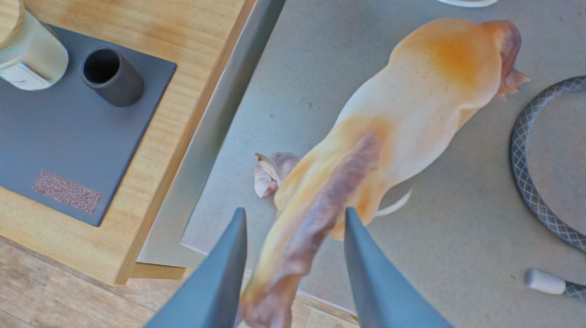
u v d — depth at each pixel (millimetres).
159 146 450
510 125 442
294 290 143
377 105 181
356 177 156
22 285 1344
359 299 118
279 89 478
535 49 463
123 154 443
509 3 482
